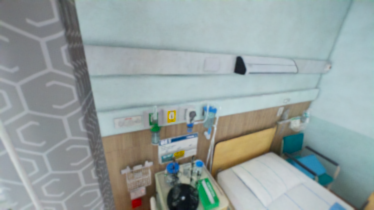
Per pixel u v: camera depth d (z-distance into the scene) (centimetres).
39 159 42.9
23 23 32.6
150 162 116.9
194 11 93.8
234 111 139.7
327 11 157.1
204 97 123.7
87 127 51.6
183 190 108.7
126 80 90.5
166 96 107.1
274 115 183.6
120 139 101.4
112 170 107.6
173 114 106.9
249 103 145.6
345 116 184.8
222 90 130.1
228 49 116.7
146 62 86.7
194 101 120.4
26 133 39.3
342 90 185.1
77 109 44.4
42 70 36.9
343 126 187.4
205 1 94.7
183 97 114.1
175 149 127.2
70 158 47.6
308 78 191.3
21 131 38.7
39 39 34.9
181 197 103.5
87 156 50.8
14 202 45.7
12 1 30.8
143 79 95.0
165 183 116.5
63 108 42.1
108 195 76.5
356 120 176.2
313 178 178.1
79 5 68.9
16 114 37.0
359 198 180.1
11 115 36.8
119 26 78.8
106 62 77.5
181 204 98.8
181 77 106.9
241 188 128.9
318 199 124.3
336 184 199.3
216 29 105.5
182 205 98.3
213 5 98.0
